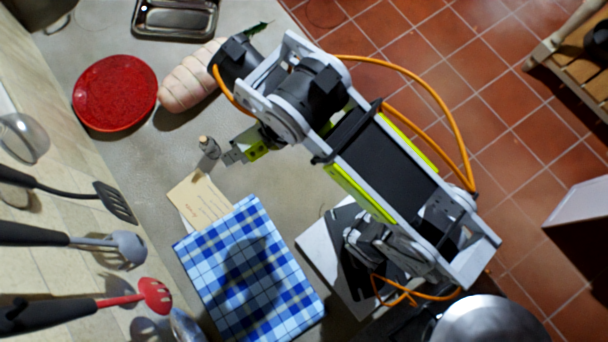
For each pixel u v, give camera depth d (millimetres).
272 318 778
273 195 856
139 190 865
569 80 1737
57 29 991
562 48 1751
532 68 1889
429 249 338
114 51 970
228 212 840
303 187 860
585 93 1707
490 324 636
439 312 820
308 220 839
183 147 892
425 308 793
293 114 309
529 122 1858
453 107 1887
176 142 896
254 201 846
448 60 1962
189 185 863
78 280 485
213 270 807
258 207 842
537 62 1839
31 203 498
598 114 1713
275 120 319
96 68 933
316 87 314
